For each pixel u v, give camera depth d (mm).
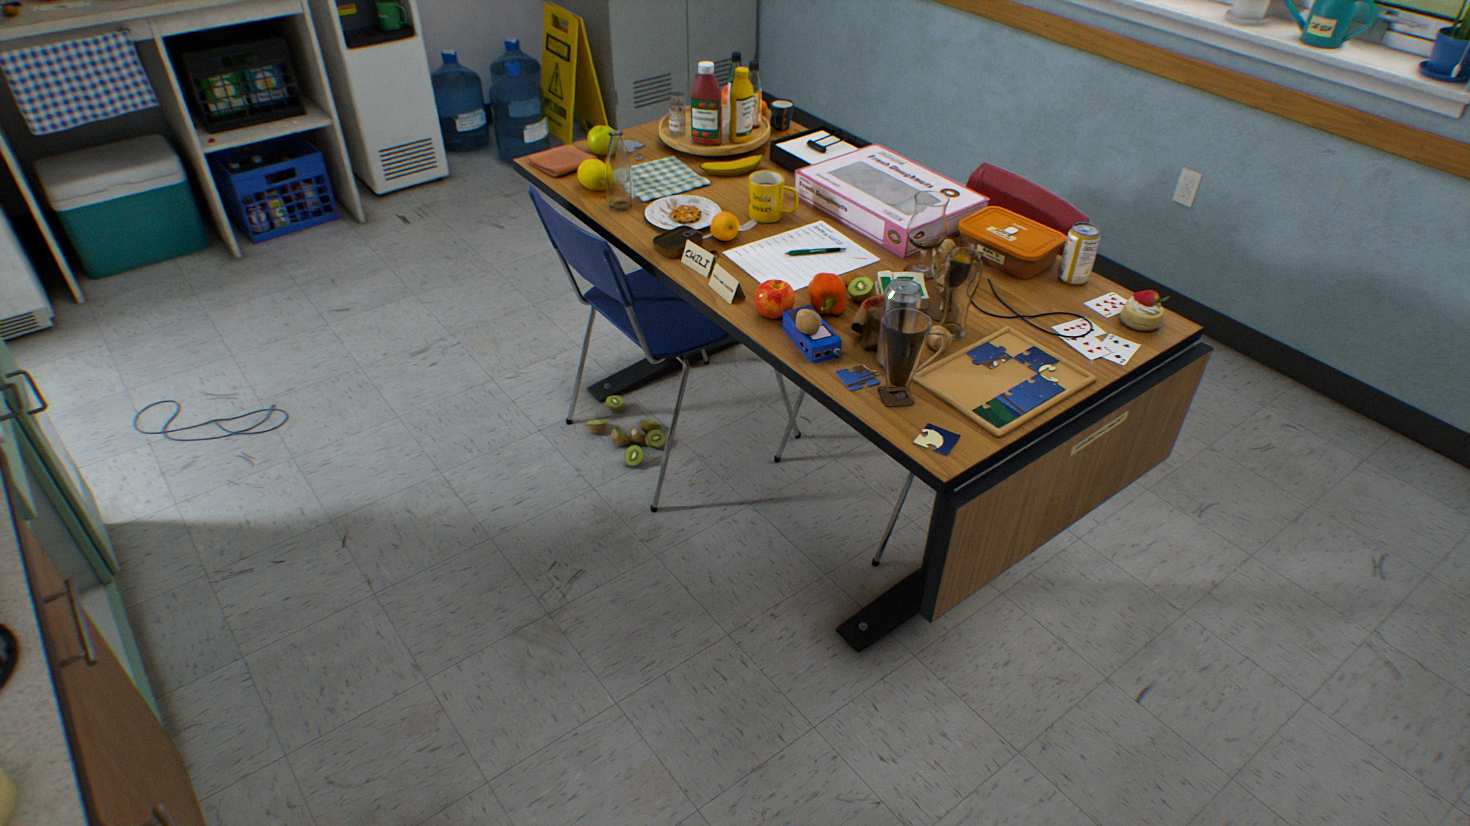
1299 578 2364
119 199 3261
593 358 3037
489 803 1877
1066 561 2396
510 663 2133
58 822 915
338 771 1924
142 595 2266
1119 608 2282
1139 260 3289
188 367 2967
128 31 2926
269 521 2460
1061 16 3163
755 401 2879
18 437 1875
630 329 2381
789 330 1846
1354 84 2545
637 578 2331
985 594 2309
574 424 2782
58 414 2781
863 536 2452
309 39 3280
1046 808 1887
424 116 3802
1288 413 2874
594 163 2279
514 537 2430
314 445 2692
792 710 2051
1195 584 2344
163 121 3637
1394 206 2590
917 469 1578
